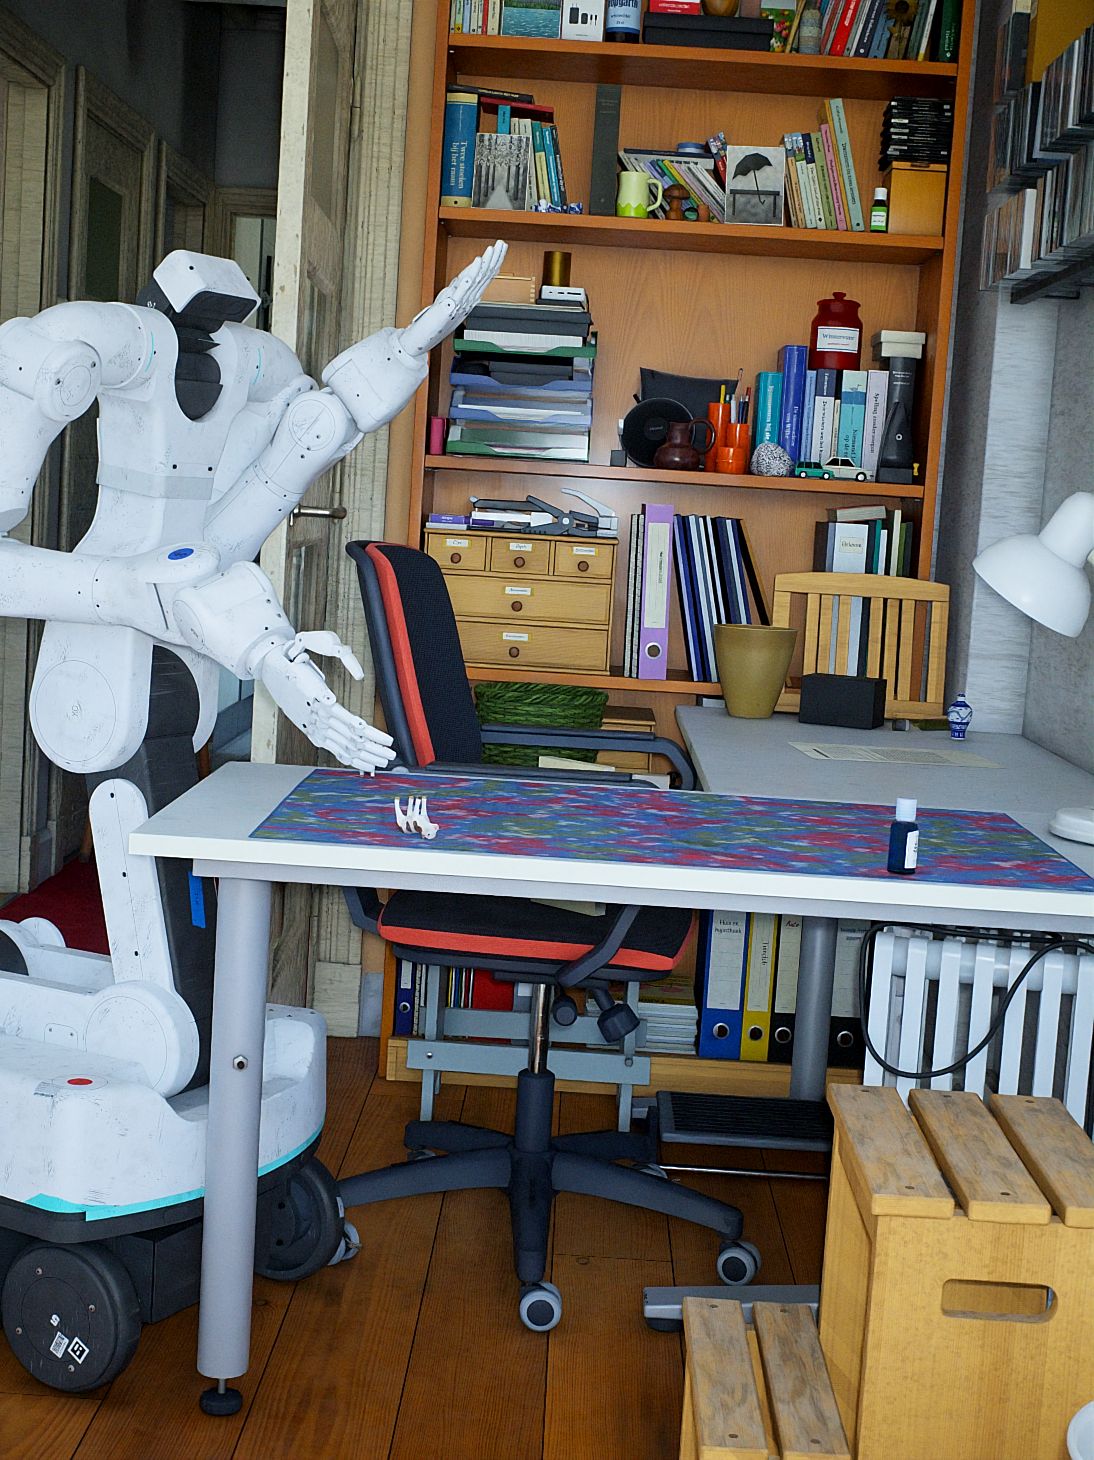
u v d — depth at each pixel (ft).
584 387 12.520
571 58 12.722
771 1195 11.401
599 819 8.049
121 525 8.738
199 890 8.973
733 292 13.565
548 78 13.376
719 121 13.453
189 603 7.629
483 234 13.327
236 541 9.318
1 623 17.926
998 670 12.401
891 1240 6.344
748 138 13.461
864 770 10.167
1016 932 8.513
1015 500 12.294
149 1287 8.650
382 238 13.576
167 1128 8.417
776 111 13.440
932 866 7.439
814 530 13.717
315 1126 9.416
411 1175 10.081
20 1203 8.313
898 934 8.715
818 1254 10.538
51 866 19.005
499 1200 11.048
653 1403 8.668
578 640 12.943
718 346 13.604
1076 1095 8.144
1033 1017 11.653
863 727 12.134
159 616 7.924
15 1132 8.304
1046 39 11.268
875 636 12.783
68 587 8.046
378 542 10.386
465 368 12.636
